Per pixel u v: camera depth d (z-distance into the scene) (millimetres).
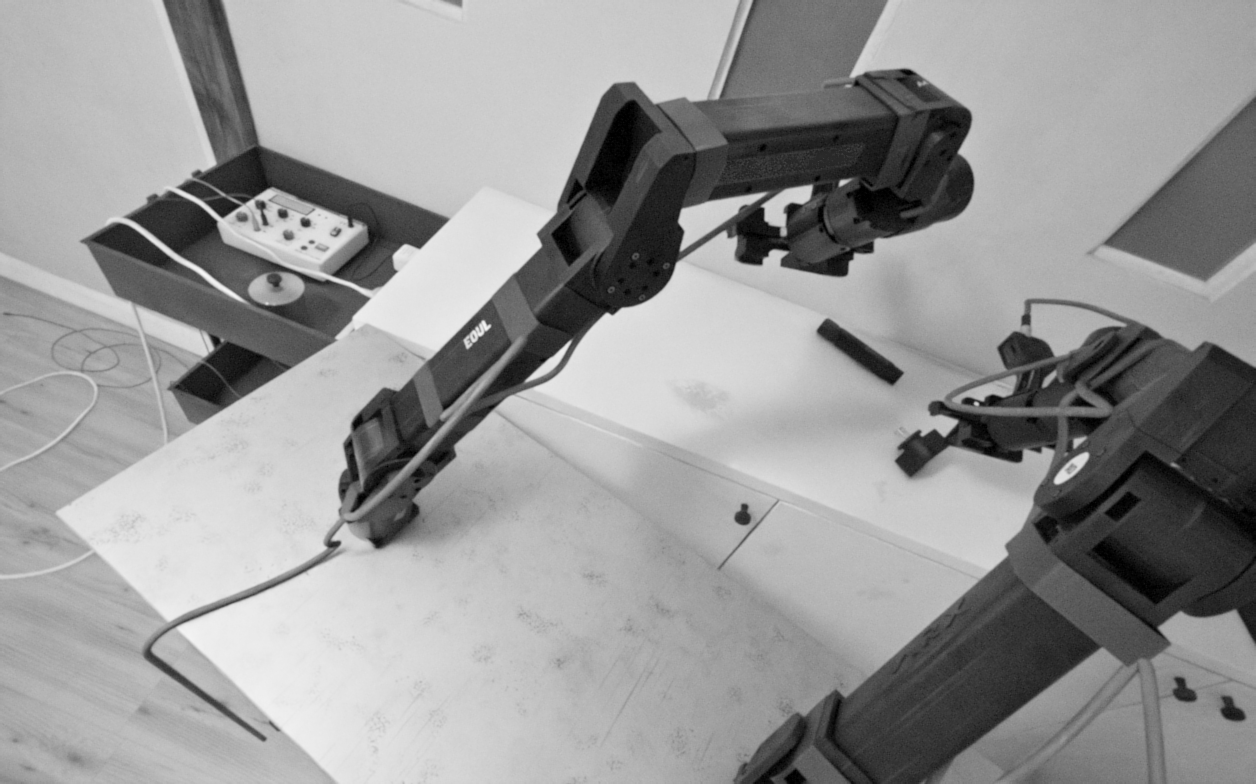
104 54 1054
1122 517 296
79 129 1209
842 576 816
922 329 939
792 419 799
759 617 583
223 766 1099
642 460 768
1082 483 304
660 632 552
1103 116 676
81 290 1648
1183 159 691
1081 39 635
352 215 1112
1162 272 783
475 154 965
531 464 639
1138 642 292
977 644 336
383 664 484
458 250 873
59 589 1223
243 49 960
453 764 451
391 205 1065
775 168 388
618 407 745
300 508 552
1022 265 821
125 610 1225
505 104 888
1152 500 291
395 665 486
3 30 1086
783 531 784
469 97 898
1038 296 845
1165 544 289
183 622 472
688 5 724
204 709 1148
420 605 520
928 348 960
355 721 455
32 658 1140
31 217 1488
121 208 1350
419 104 932
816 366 882
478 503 595
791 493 722
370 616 506
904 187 447
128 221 861
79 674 1140
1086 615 304
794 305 970
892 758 364
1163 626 711
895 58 698
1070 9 621
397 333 744
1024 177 744
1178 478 296
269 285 887
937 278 872
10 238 1589
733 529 817
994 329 901
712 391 800
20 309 1628
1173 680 751
